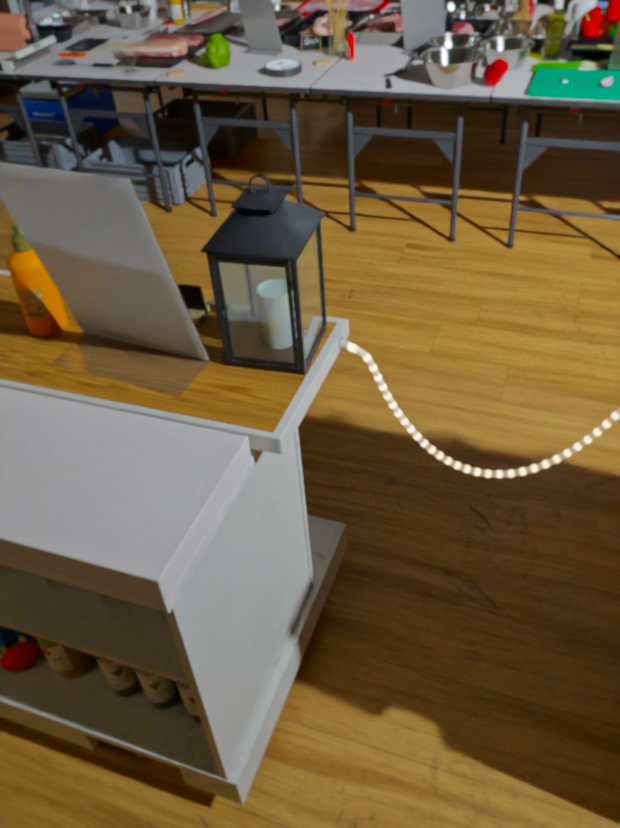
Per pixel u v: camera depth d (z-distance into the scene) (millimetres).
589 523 2237
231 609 1364
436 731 1778
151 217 4071
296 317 1290
